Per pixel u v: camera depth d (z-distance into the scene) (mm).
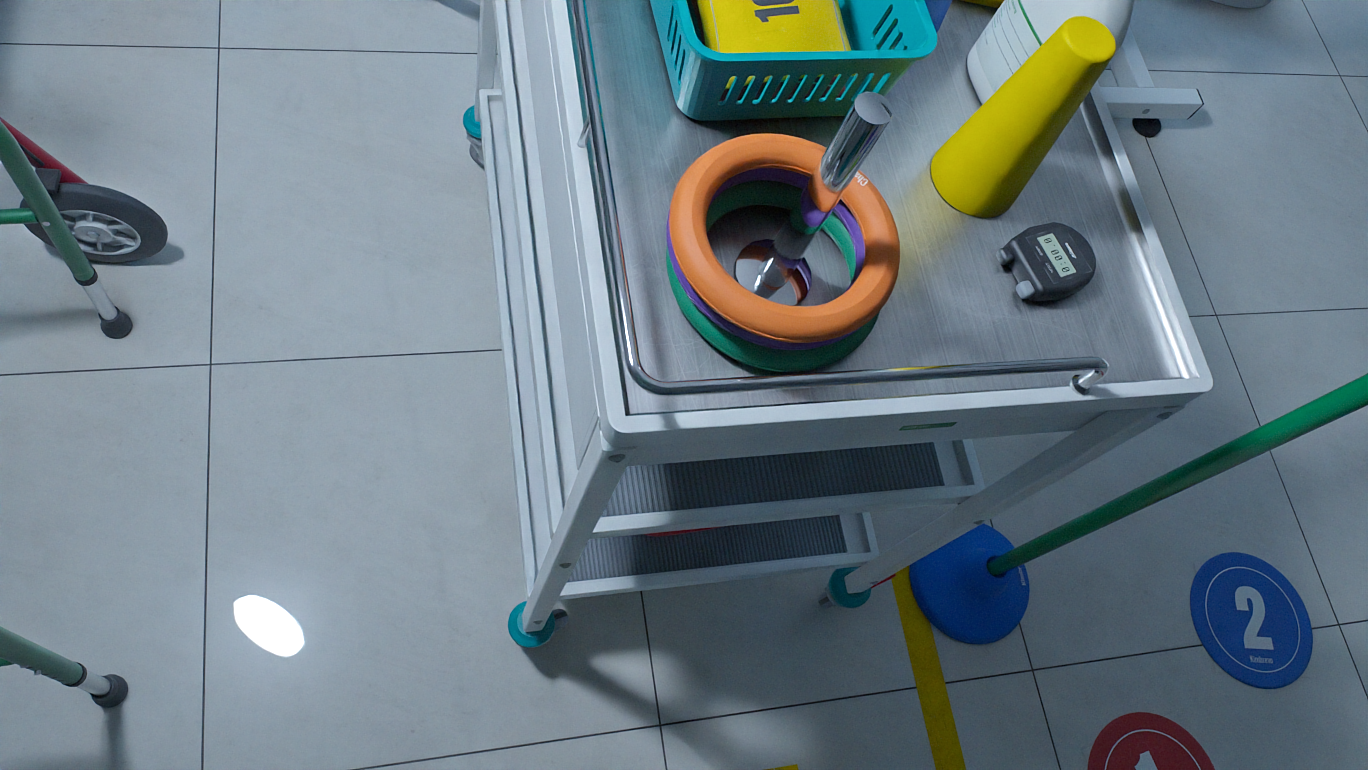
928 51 769
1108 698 1612
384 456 1518
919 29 786
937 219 821
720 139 806
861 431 837
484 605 1461
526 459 1355
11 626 1319
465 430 1561
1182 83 2239
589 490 783
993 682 1581
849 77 782
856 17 868
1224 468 1102
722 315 673
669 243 710
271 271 1598
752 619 1539
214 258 1586
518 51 1251
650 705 1455
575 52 809
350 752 1347
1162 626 1684
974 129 784
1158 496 1198
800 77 798
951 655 1584
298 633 1392
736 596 1548
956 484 1138
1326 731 1671
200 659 1353
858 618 1576
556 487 1017
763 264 745
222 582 1397
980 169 791
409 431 1542
